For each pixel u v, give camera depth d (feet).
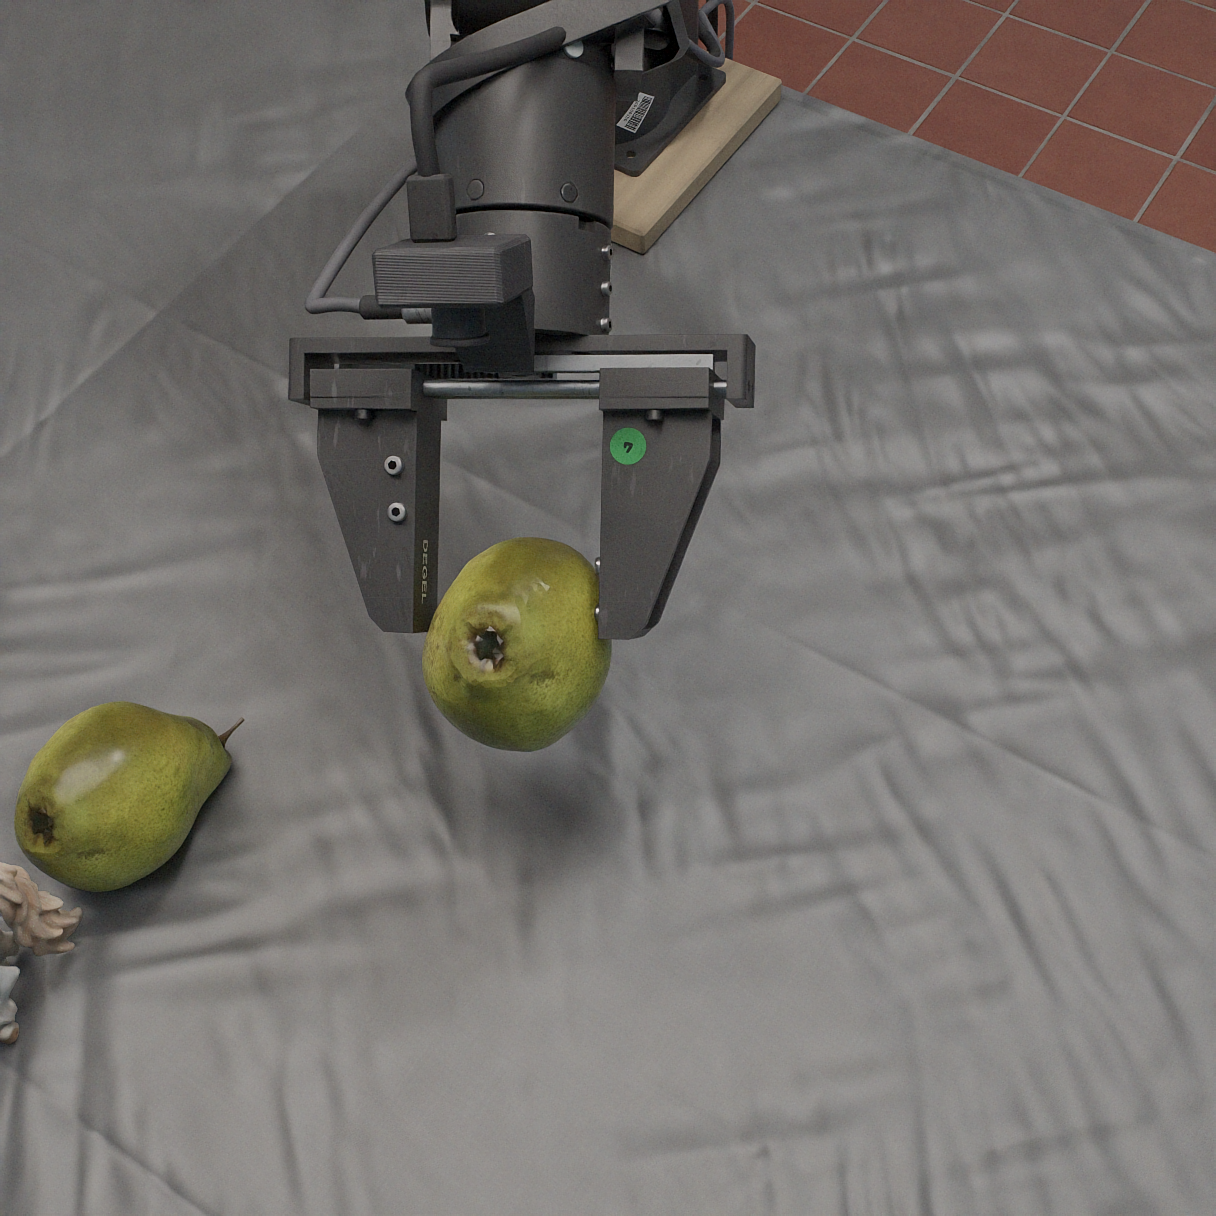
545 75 1.557
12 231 2.614
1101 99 6.578
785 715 2.062
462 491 2.283
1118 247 2.523
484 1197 1.734
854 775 2.010
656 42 1.671
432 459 1.688
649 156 2.581
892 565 2.190
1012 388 2.364
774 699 2.076
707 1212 1.719
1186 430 2.310
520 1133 1.772
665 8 1.718
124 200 2.648
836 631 2.132
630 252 2.547
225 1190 1.746
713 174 2.632
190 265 2.558
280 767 2.040
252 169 2.683
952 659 2.103
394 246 1.388
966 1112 1.771
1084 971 1.859
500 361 1.561
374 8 2.921
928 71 6.709
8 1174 1.762
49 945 1.822
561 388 1.619
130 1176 1.757
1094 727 2.040
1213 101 6.560
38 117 2.774
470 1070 1.813
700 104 2.651
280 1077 1.815
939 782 2.002
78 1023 1.857
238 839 1.984
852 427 2.330
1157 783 1.993
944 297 2.472
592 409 2.363
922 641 2.120
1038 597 2.154
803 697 2.076
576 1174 1.745
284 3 2.937
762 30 6.893
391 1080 1.809
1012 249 2.527
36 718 2.091
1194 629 2.118
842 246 2.541
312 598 2.186
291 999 1.866
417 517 1.644
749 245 2.548
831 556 2.202
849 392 2.368
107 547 2.245
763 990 1.856
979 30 6.853
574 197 1.573
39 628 2.170
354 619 2.165
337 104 2.771
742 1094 1.789
